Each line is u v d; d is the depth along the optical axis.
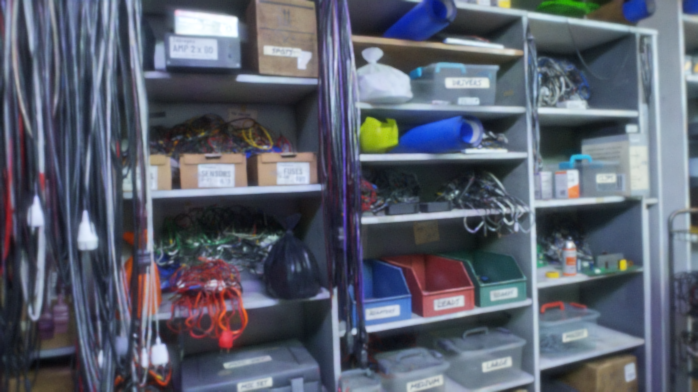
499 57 1.715
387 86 1.419
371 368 1.853
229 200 1.650
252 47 1.380
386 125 1.535
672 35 1.991
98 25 1.026
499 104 1.843
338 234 1.256
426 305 1.543
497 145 1.819
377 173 1.773
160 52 1.565
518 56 1.710
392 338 1.814
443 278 1.789
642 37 1.992
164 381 1.338
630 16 1.841
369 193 1.527
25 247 0.943
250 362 1.468
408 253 1.913
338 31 1.324
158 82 1.294
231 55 1.242
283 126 1.721
